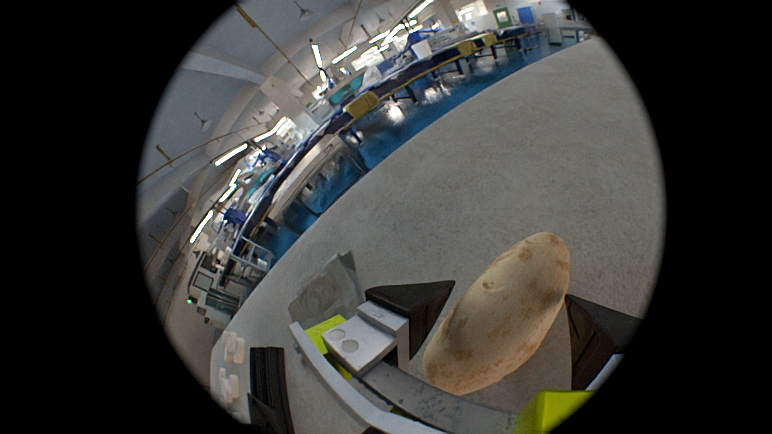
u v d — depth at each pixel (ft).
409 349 0.178
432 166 0.823
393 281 0.573
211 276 9.310
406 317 0.176
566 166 0.414
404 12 13.559
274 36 6.235
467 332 0.217
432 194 0.712
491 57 10.487
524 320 0.183
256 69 7.893
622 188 0.224
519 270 0.241
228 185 19.429
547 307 0.182
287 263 1.132
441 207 0.654
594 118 0.380
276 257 8.110
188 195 10.516
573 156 0.408
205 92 4.568
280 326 0.750
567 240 0.316
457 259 0.496
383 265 0.641
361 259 0.720
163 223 5.790
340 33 14.485
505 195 0.519
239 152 23.939
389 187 0.922
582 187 0.342
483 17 16.029
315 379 0.428
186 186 9.135
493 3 11.491
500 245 0.441
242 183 5.803
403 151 1.083
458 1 15.459
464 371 0.181
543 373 0.169
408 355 0.175
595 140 0.353
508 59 8.230
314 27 8.570
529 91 0.755
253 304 1.170
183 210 10.363
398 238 0.681
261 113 16.289
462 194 0.632
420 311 0.196
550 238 0.256
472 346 0.197
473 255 0.474
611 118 0.304
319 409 0.314
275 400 0.313
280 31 6.178
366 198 0.985
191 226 12.633
